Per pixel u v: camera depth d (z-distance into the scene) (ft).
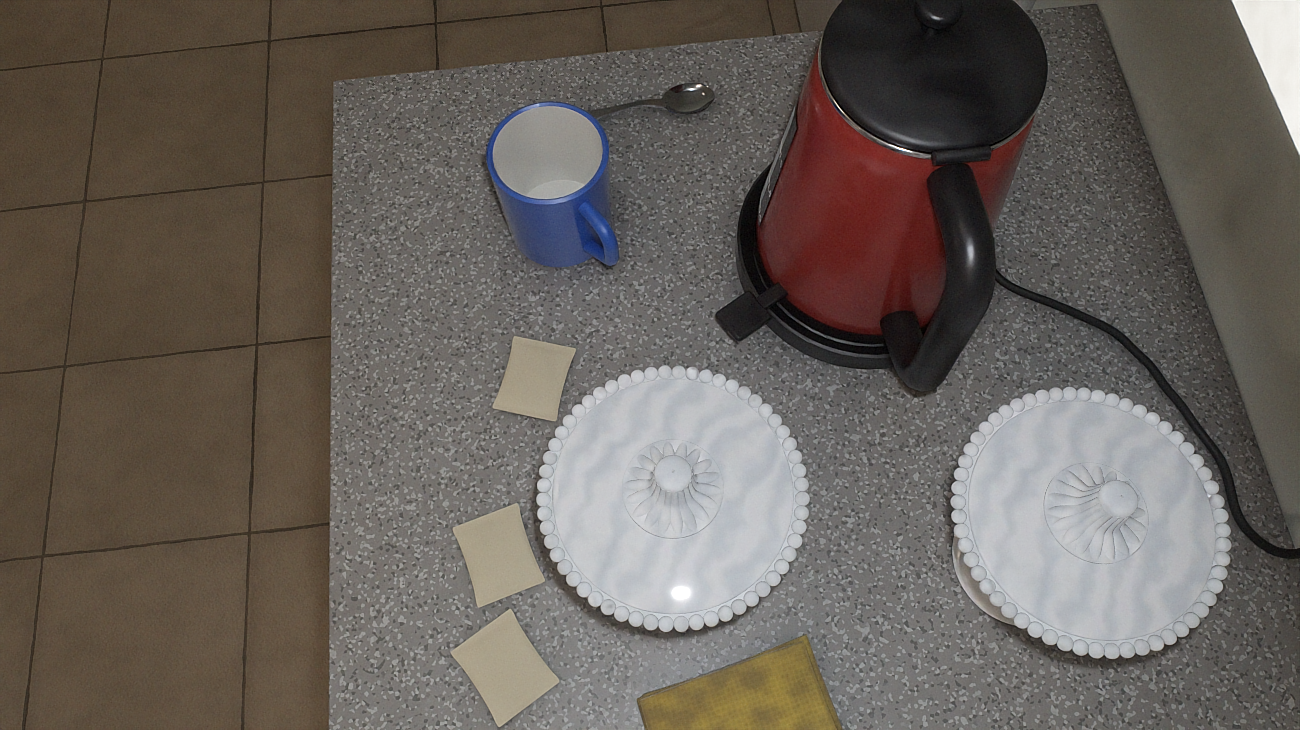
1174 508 1.709
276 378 5.475
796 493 1.749
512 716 1.953
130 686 4.862
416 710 1.971
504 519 2.099
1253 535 2.042
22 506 5.217
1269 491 2.114
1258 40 0.484
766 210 2.121
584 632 2.024
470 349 2.267
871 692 1.972
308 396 5.432
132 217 5.883
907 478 2.137
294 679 4.865
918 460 2.152
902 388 2.216
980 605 2.023
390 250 2.368
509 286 2.327
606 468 1.749
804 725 1.878
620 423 1.784
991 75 1.645
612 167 2.448
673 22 6.378
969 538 1.714
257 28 6.411
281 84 6.237
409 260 2.357
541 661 1.989
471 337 2.279
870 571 2.063
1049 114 2.490
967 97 1.630
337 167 2.460
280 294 5.673
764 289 2.252
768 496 1.731
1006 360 2.238
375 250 2.369
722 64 2.563
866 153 1.685
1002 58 1.659
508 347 2.268
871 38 1.679
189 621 4.979
